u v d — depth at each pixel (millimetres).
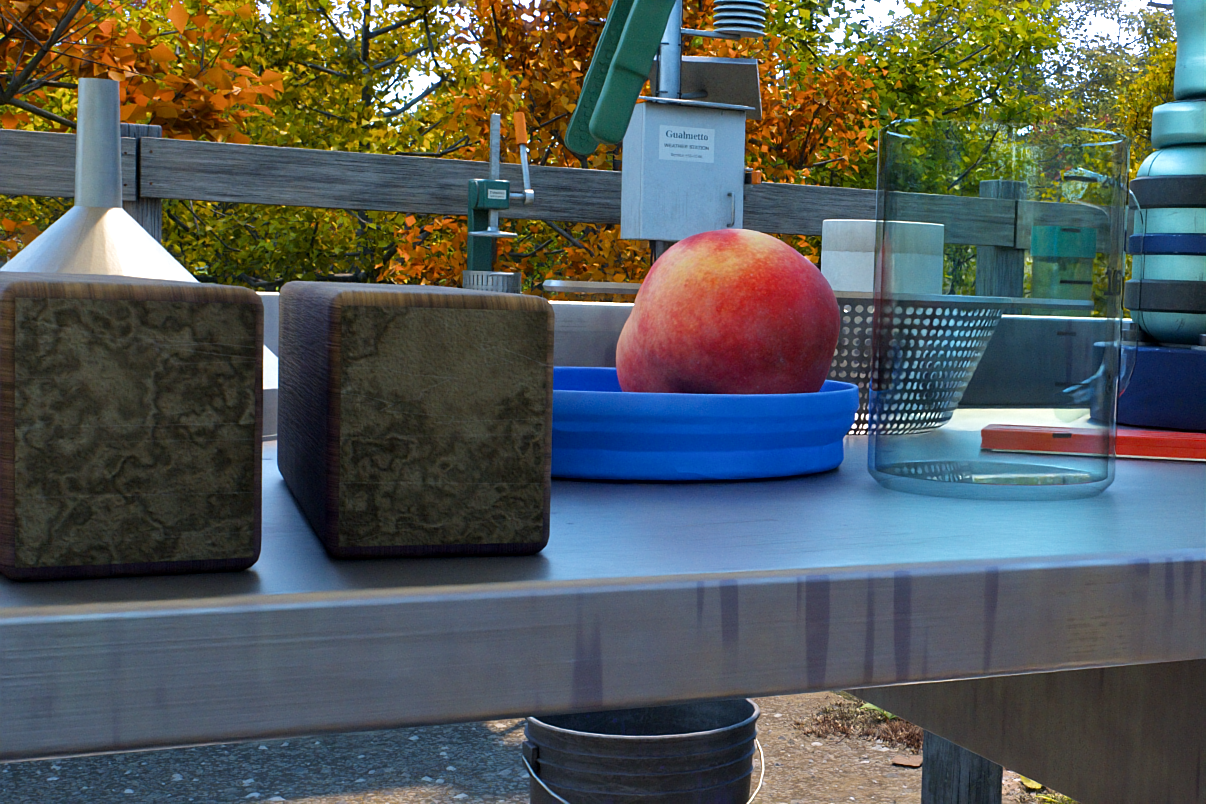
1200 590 551
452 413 472
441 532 474
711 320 693
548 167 4474
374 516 466
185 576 434
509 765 3427
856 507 620
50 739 394
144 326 424
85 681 397
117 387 422
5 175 3883
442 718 438
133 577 430
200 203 16194
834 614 488
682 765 2272
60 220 775
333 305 461
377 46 15477
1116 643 537
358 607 425
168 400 429
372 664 428
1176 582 546
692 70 4259
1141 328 1087
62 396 416
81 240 764
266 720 417
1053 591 524
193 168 4069
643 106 3976
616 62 897
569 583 452
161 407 428
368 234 13754
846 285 2484
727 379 699
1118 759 777
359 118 14216
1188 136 1053
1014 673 521
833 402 708
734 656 475
